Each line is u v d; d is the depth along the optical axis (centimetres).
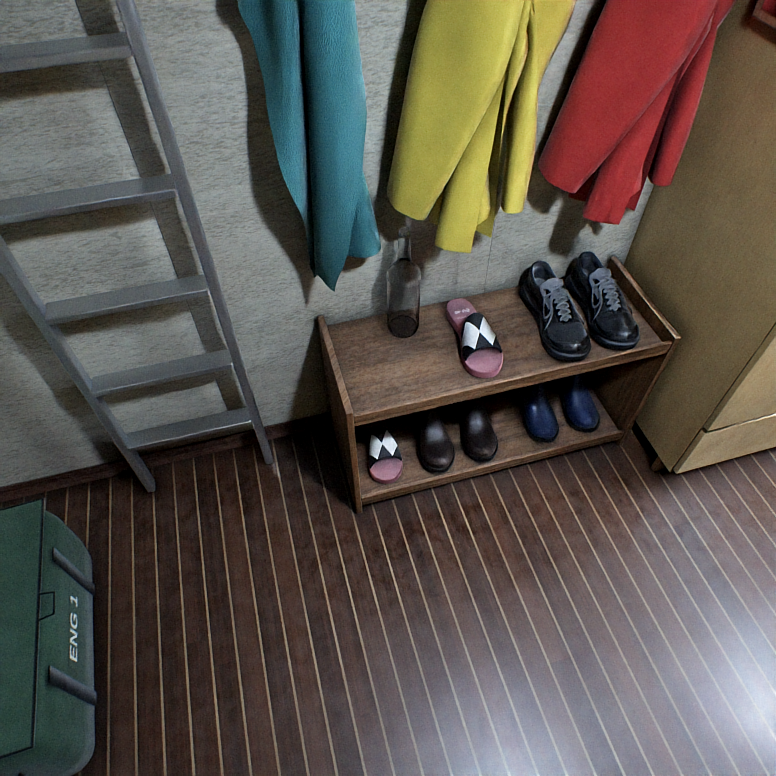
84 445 171.4
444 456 175.5
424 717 143.3
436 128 111.8
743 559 167.3
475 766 137.0
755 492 180.3
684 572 165.0
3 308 130.4
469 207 122.4
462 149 112.2
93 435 169.2
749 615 157.7
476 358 150.1
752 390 145.4
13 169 109.1
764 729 141.3
